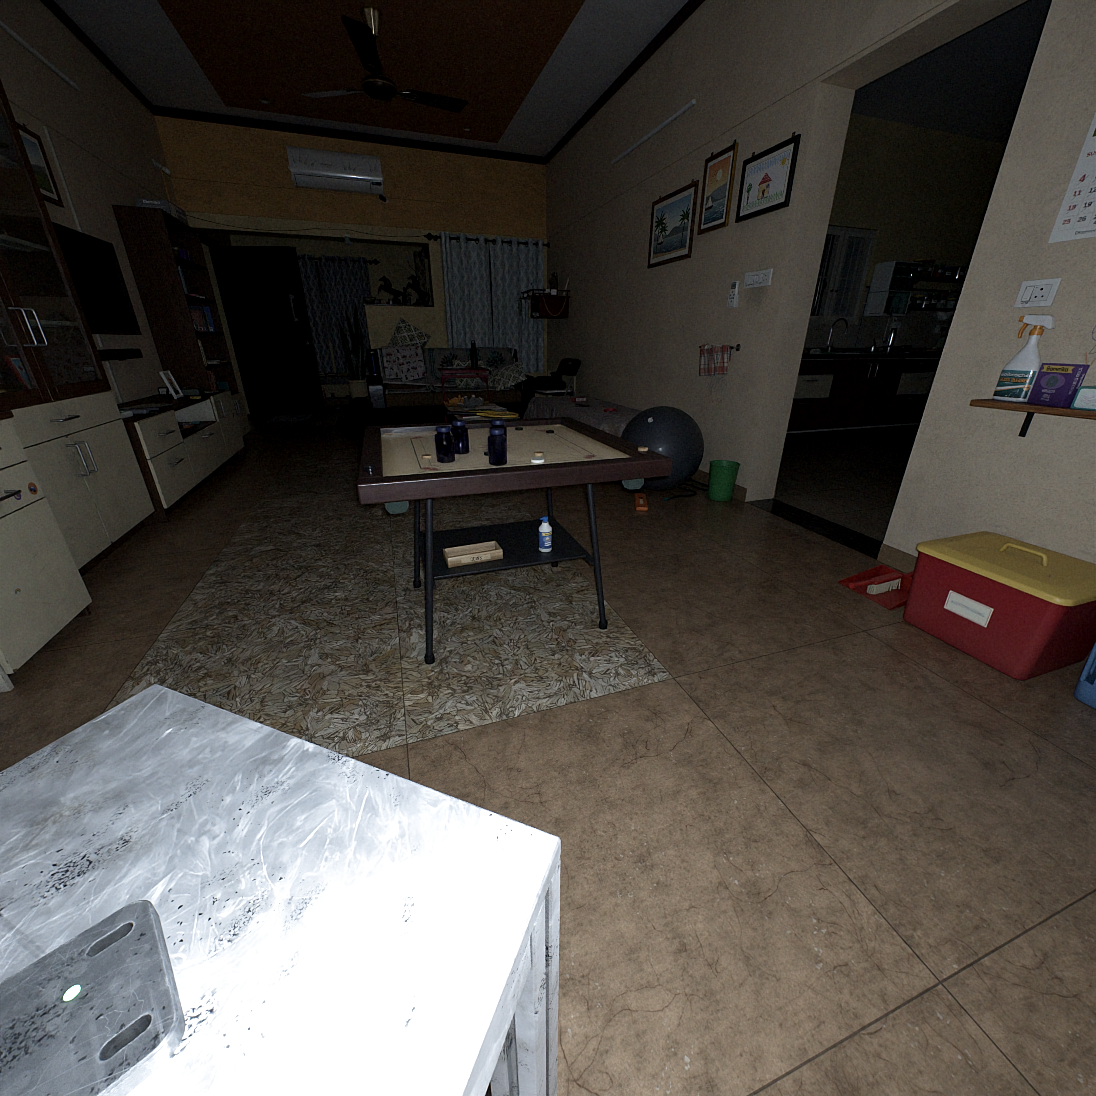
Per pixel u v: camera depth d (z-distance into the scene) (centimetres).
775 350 271.2
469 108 428.1
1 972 21.2
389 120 452.4
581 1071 67.2
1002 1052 69.3
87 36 329.8
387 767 114.9
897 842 98.3
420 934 22.7
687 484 341.1
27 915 23.3
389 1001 20.4
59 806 28.8
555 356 603.0
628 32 323.5
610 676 146.5
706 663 152.7
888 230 495.2
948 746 121.8
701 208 307.7
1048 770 115.1
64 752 32.5
